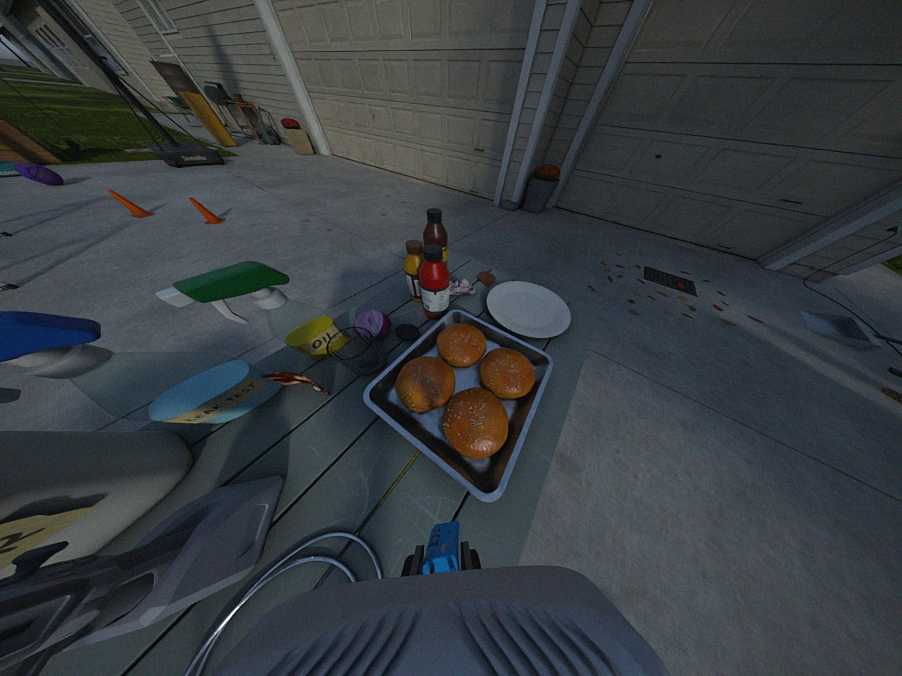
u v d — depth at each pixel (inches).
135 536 7.77
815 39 54.01
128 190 84.93
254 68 144.09
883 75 52.48
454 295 19.58
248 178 109.38
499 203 108.82
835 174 64.93
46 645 3.09
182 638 6.43
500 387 11.56
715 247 92.15
